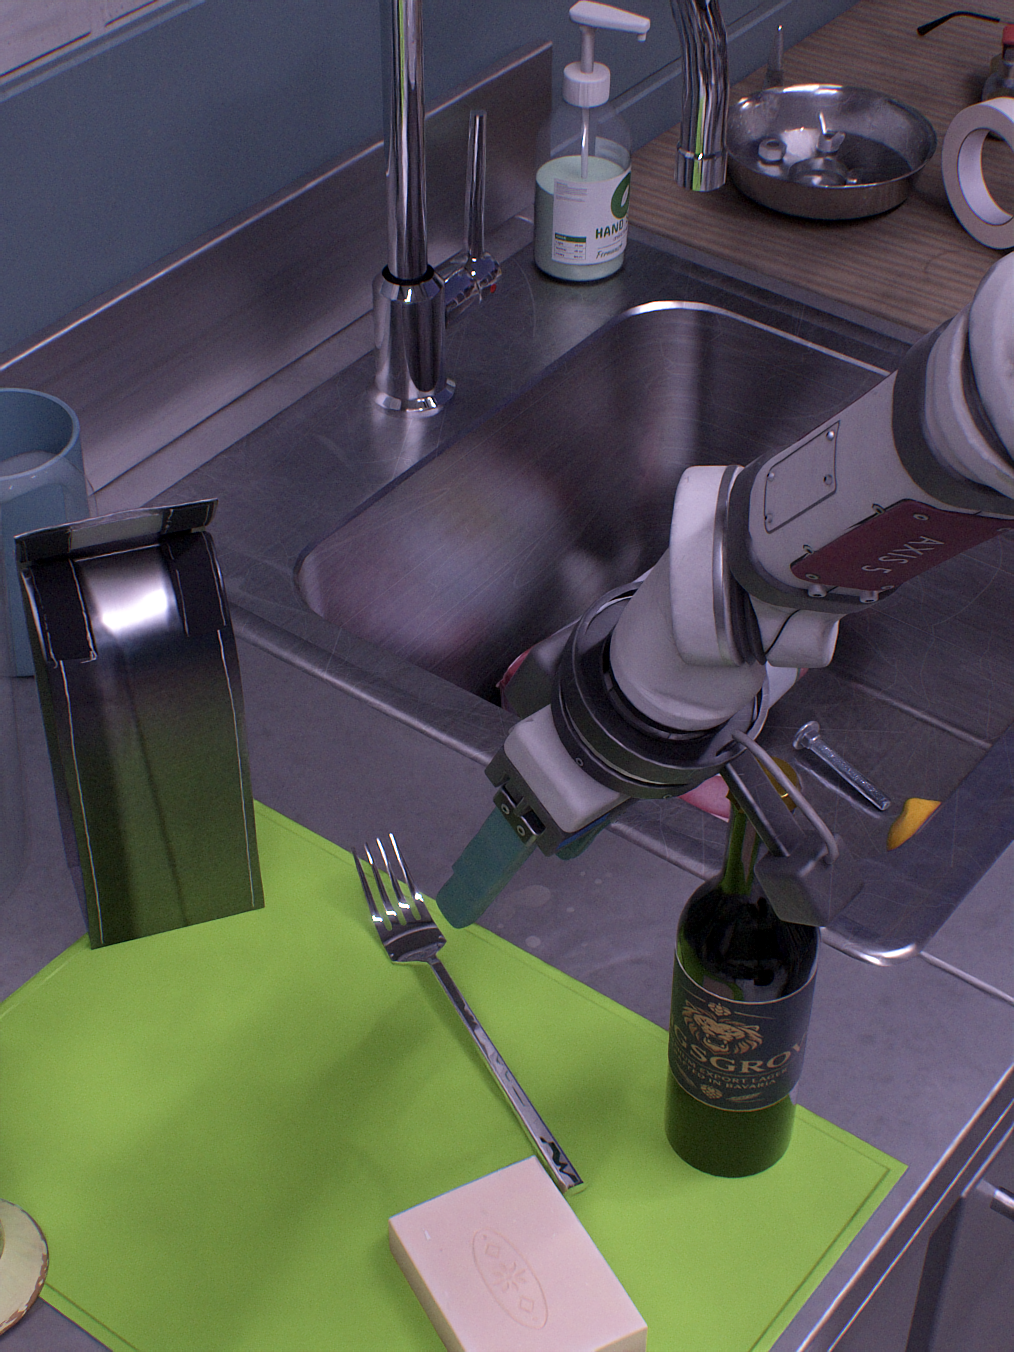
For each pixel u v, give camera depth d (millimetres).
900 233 1539
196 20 1209
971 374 496
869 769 1443
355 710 1137
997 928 1027
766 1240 897
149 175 1228
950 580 1414
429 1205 882
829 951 1015
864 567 597
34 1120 940
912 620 1448
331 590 1267
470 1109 945
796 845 746
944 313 1462
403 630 1343
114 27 1165
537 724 761
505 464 1368
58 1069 960
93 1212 905
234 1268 886
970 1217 1066
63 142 1165
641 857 1060
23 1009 985
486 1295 851
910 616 1448
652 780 739
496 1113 944
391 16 1183
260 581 1211
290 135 1312
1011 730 1125
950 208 1565
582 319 1412
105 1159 925
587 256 1429
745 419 1452
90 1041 972
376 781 1098
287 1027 978
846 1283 884
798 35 1771
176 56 1208
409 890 1026
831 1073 963
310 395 1343
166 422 1299
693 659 680
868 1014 988
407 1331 865
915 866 1053
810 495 586
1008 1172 1097
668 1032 977
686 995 863
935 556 584
